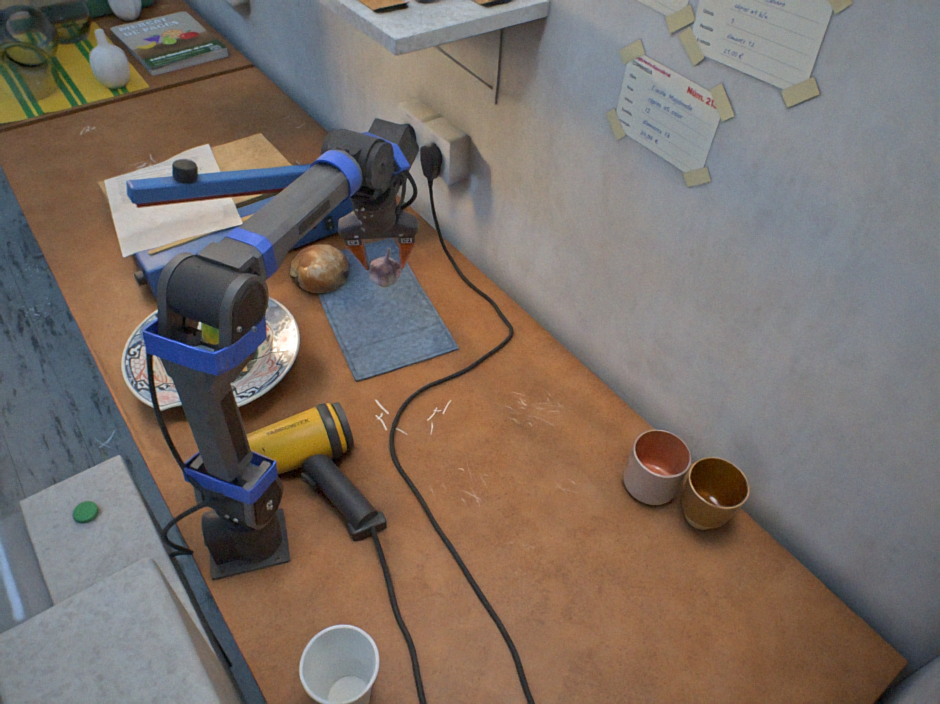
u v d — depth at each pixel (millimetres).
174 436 1038
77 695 516
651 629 874
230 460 754
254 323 674
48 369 2267
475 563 924
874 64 622
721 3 717
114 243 1333
